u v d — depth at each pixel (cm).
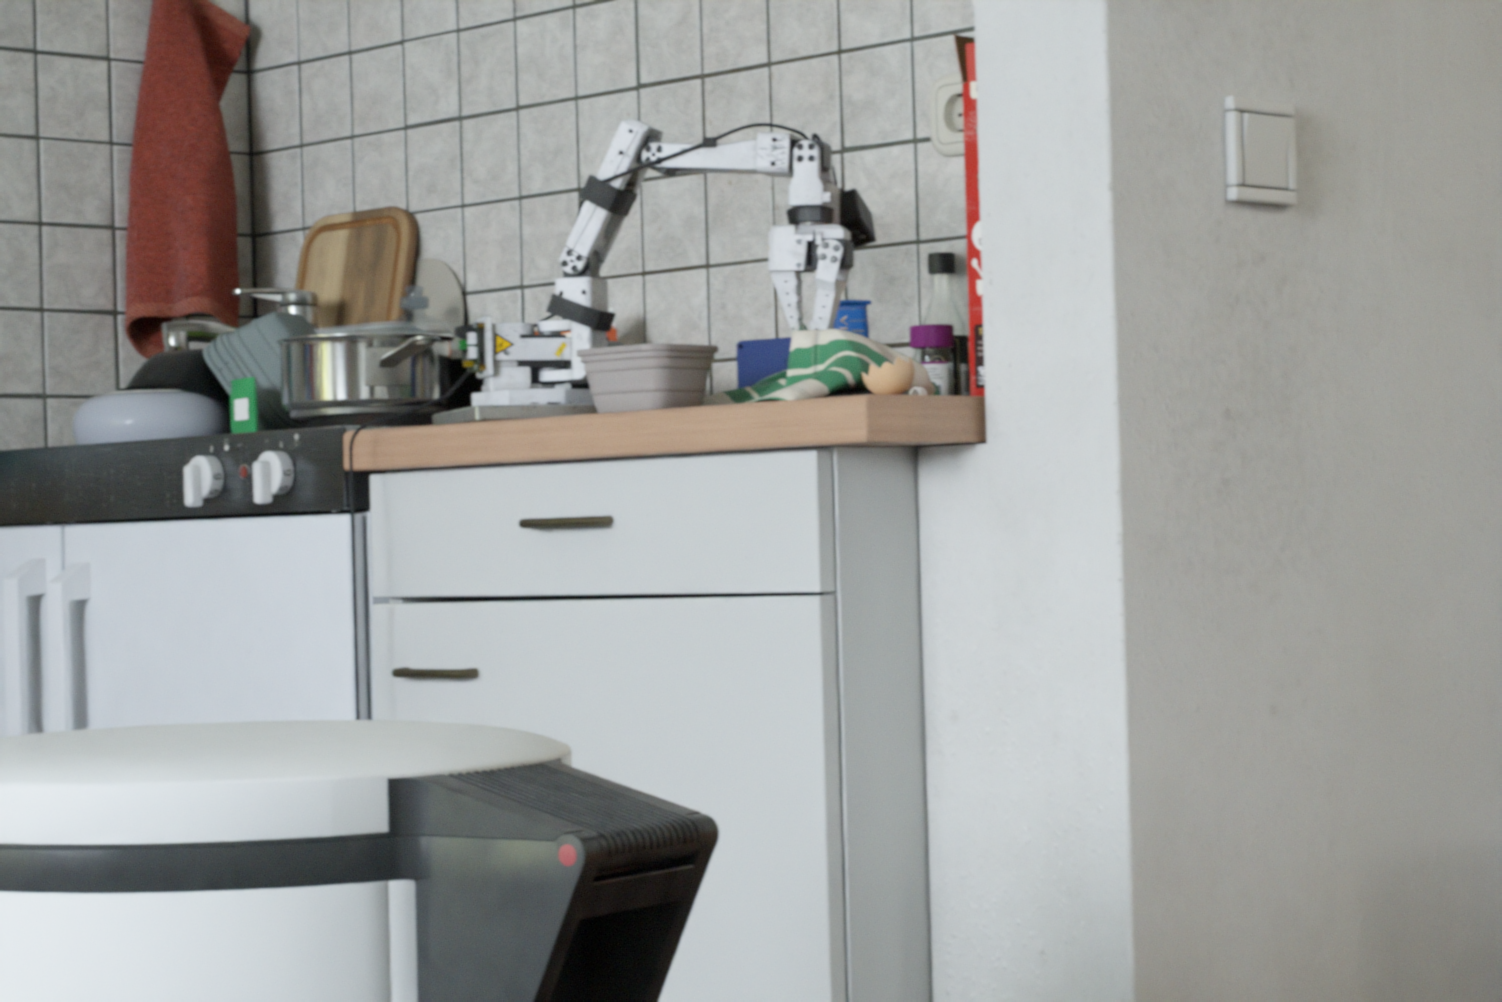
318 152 393.0
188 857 147.7
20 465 326.0
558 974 148.4
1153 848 244.2
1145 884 243.4
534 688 273.0
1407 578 268.3
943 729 255.2
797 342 276.4
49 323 381.8
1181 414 248.0
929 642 256.2
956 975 254.5
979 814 252.7
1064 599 246.3
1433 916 269.5
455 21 374.5
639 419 261.0
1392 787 266.0
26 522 325.3
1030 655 248.8
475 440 275.6
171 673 308.6
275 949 148.3
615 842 148.1
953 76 319.1
